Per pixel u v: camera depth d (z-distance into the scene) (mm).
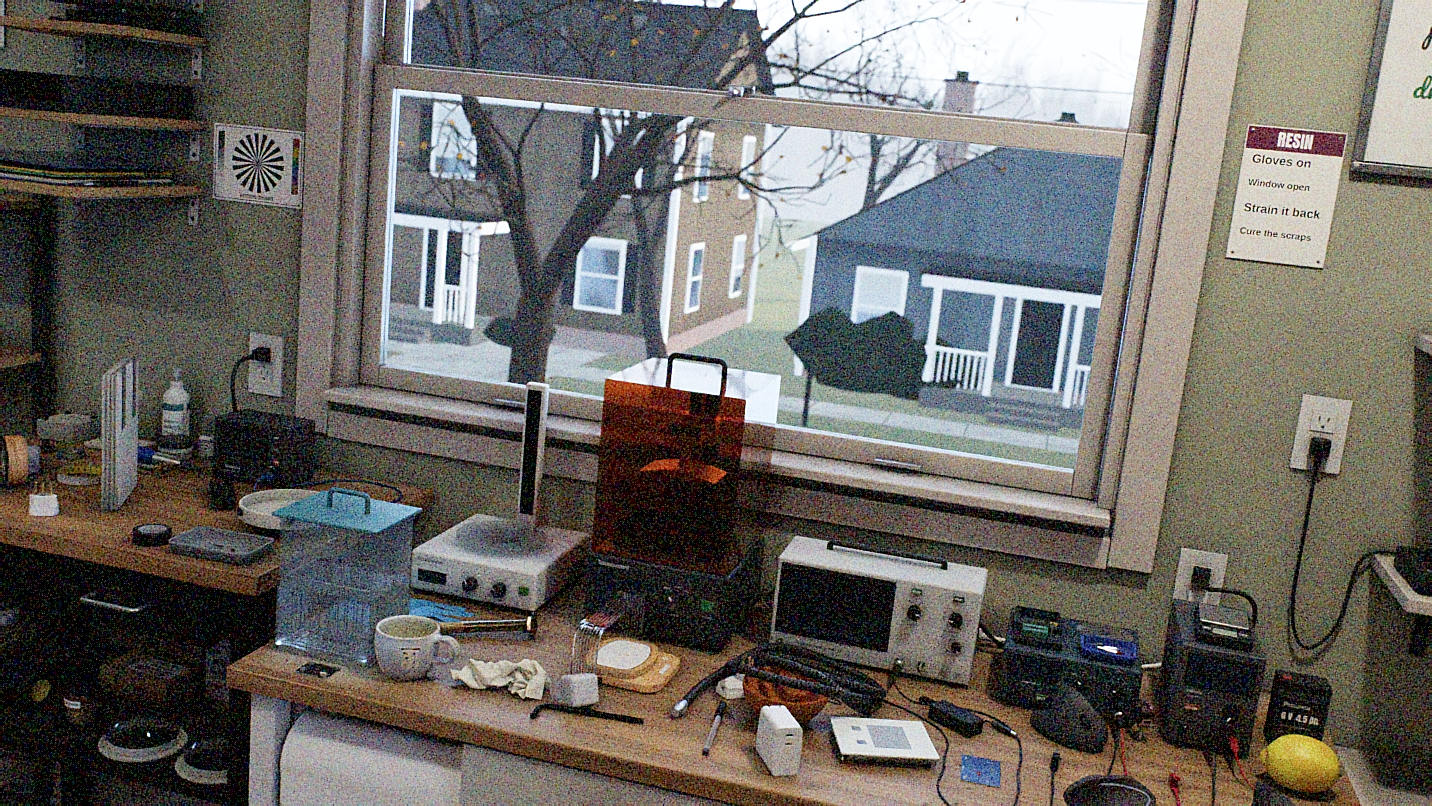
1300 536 2002
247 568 1887
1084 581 2103
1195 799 1660
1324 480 1980
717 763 1631
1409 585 1820
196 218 2431
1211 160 1935
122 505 2110
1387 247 1904
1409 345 1918
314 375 2404
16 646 2722
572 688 1722
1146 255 1997
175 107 2347
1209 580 2043
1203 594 2033
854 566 1967
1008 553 2128
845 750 1662
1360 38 1869
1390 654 1995
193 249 2448
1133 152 2015
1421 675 1988
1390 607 1984
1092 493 2116
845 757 1682
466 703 1728
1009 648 1879
